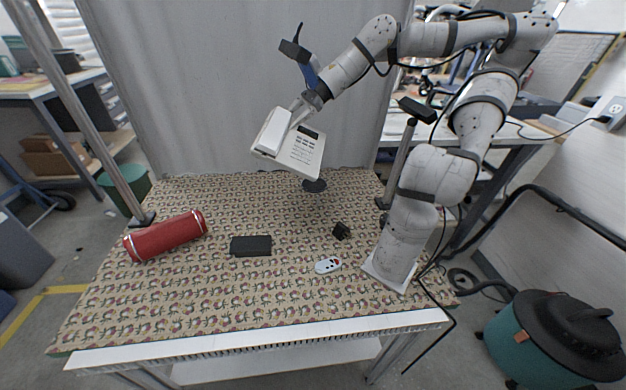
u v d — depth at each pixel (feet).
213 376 2.844
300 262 1.973
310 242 2.147
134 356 1.419
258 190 2.747
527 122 4.364
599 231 2.909
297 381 3.438
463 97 1.467
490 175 7.248
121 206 5.688
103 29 1.985
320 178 2.928
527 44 1.574
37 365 3.505
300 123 1.878
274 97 2.511
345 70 1.782
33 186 5.945
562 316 2.832
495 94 1.360
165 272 1.863
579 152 3.296
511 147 3.723
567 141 3.429
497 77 1.416
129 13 1.948
